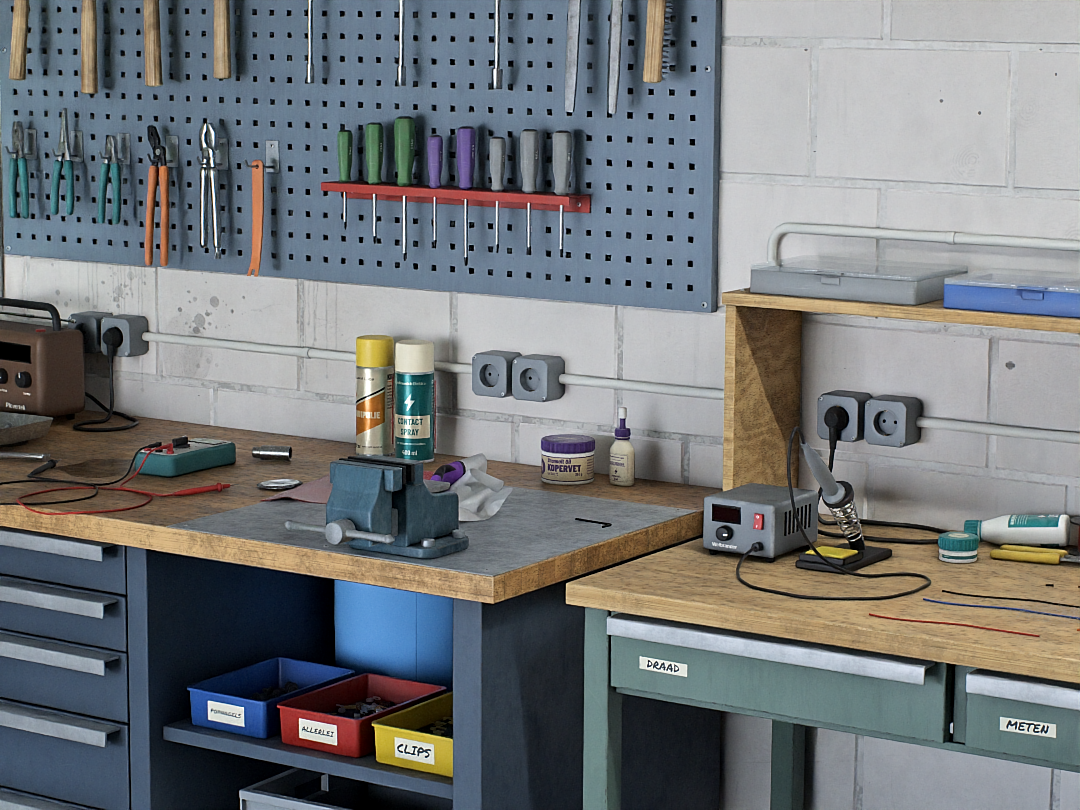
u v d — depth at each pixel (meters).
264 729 4.026
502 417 4.500
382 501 3.673
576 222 4.338
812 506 3.897
